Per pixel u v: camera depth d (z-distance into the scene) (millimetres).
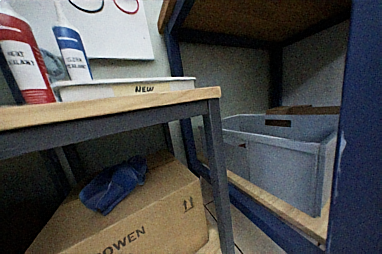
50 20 338
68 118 108
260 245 349
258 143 297
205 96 175
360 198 124
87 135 121
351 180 127
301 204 243
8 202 360
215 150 201
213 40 557
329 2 481
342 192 135
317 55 684
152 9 484
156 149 558
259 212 276
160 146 565
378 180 112
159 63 521
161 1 497
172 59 472
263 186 314
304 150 213
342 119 123
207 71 642
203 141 541
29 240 299
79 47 276
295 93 814
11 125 93
